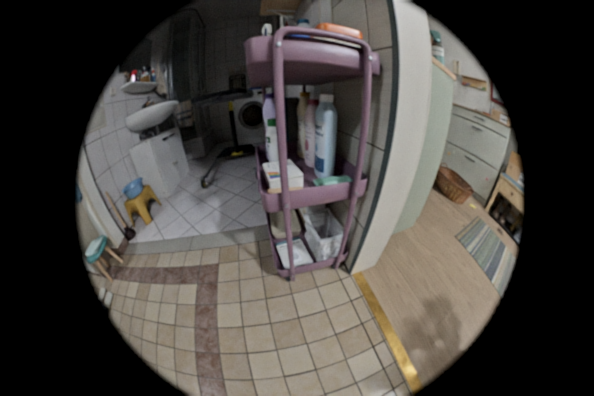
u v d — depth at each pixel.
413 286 0.506
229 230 0.833
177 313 0.406
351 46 0.192
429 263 0.581
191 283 0.540
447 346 0.225
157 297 0.434
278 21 0.750
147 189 0.867
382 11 0.142
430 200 1.022
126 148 0.743
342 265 0.647
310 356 0.342
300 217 0.792
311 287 0.568
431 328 0.325
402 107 0.254
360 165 0.327
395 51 0.186
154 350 0.223
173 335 0.320
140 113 0.689
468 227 0.715
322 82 0.447
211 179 1.373
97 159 0.412
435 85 0.345
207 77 1.912
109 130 0.491
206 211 0.972
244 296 0.527
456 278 0.463
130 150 0.777
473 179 1.000
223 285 0.558
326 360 0.325
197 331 0.369
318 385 0.248
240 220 0.902
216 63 1.816
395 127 0.277
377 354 0.313
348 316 0.455
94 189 0.364
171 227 0.826
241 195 1.126
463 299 0.358
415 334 0.332
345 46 0.192
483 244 0.556
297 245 0.623
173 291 0.485
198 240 0.757
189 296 0.485
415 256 0.633
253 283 0.579
